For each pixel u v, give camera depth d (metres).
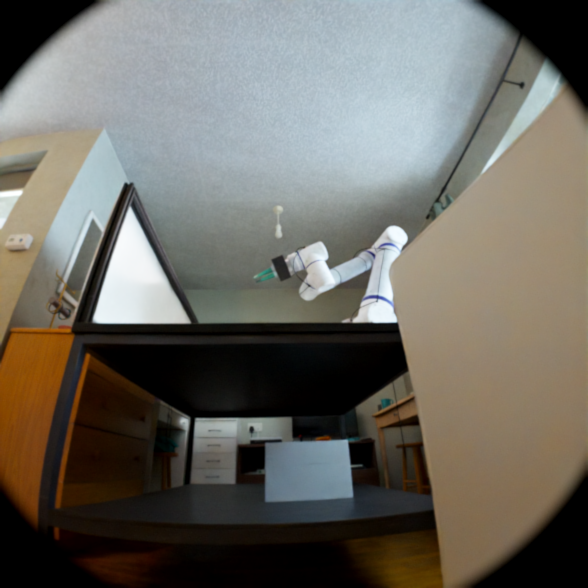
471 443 0.540
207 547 1.210
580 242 0.405
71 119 1.831
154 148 2.092
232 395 1.678
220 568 0.941
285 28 1.480
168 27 1.433
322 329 0.910
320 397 1.802
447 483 0.572
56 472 0.689
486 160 1.926
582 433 0.358
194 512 0.806
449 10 1.355
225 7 1.372
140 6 1.313
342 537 0.650
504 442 0.478
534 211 0.485
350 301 3.826
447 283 0.666
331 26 1.474
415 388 0.713
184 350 1.017
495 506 0.462
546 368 0.434
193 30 1.460
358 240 3.072
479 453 0.519
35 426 0.993
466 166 2.157
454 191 2.336
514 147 0.530
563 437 0.385
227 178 2.360
